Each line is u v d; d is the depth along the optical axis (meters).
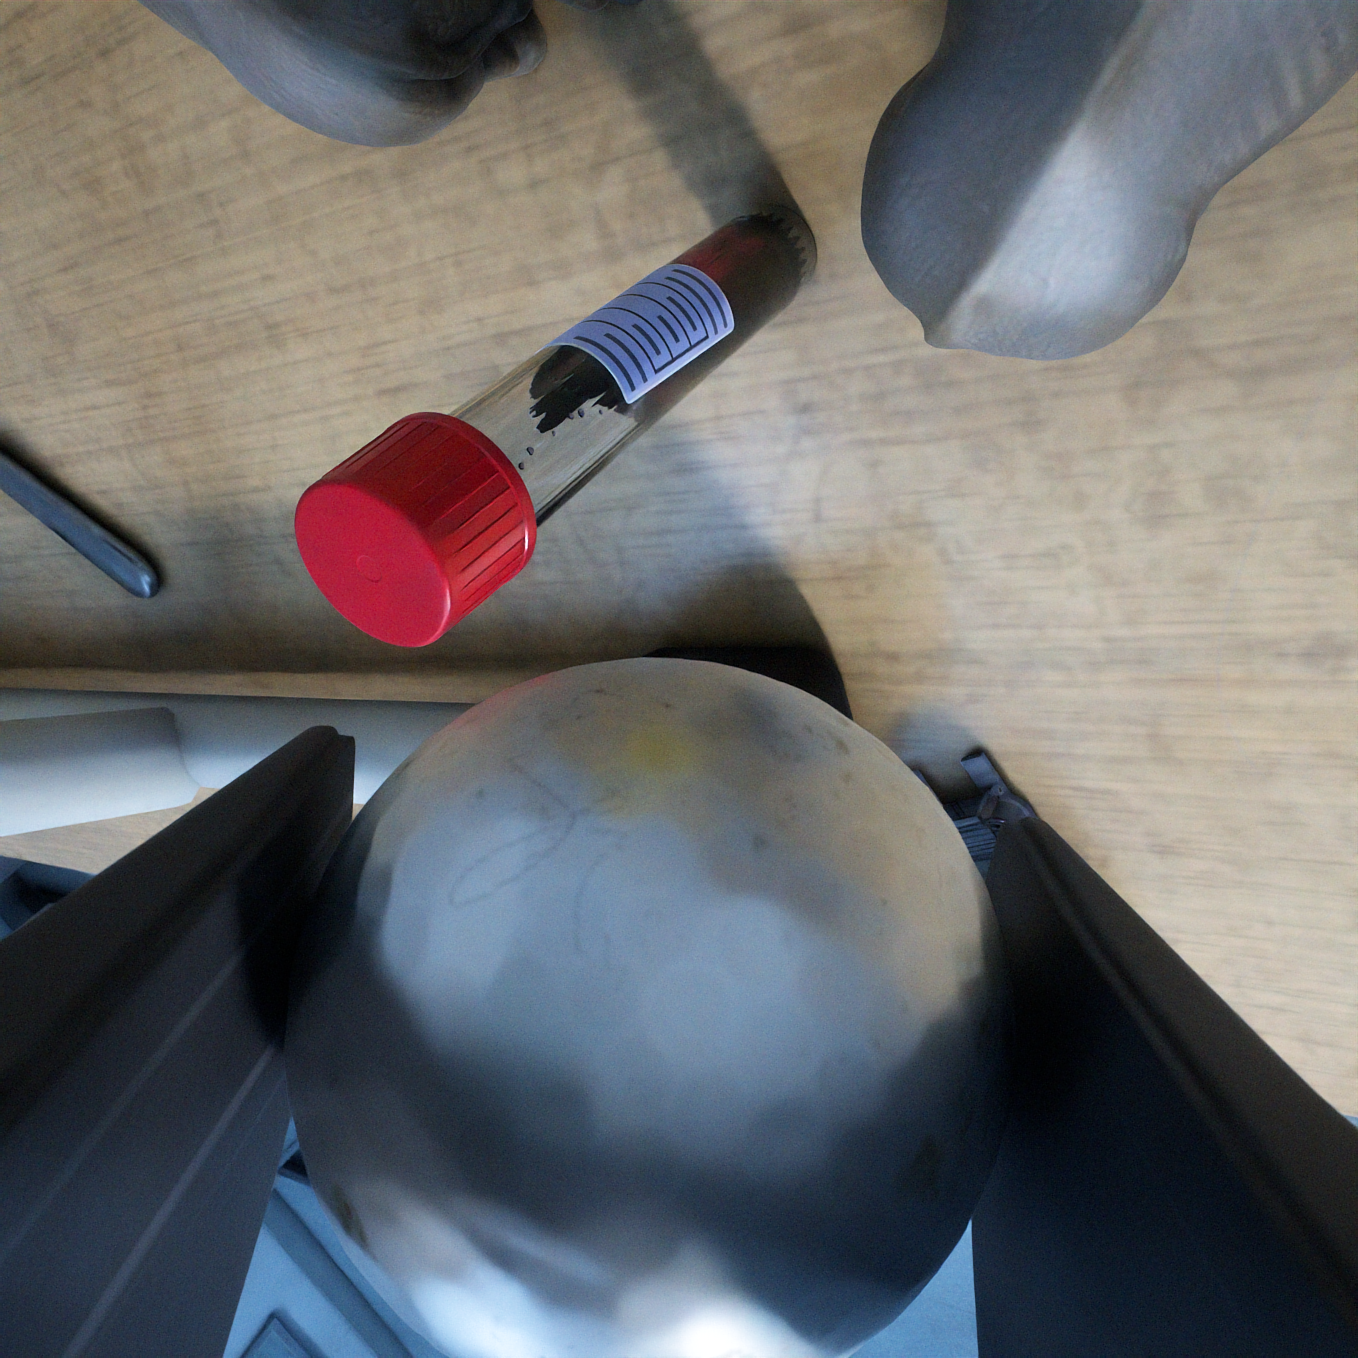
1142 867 0.225
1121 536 0.185
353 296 0.231
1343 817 0.197
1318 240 0.148
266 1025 0.062
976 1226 0.069
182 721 0.315
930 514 0.199
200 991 0.052
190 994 0.051
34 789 0.280
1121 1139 0.053
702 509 0.222
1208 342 0.162
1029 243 0.110
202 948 0.051
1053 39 0.100
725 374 0.202
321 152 0.213
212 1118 0.056
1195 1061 0.050
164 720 0.315
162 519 0.311
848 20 0.159
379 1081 0.051
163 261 0.250
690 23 0.169
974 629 0.209
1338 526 0.169
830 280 0.182
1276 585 0.178
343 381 0.247
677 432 0.214
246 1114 0.061
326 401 0.253
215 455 0.283
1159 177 0.105
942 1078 0.052
